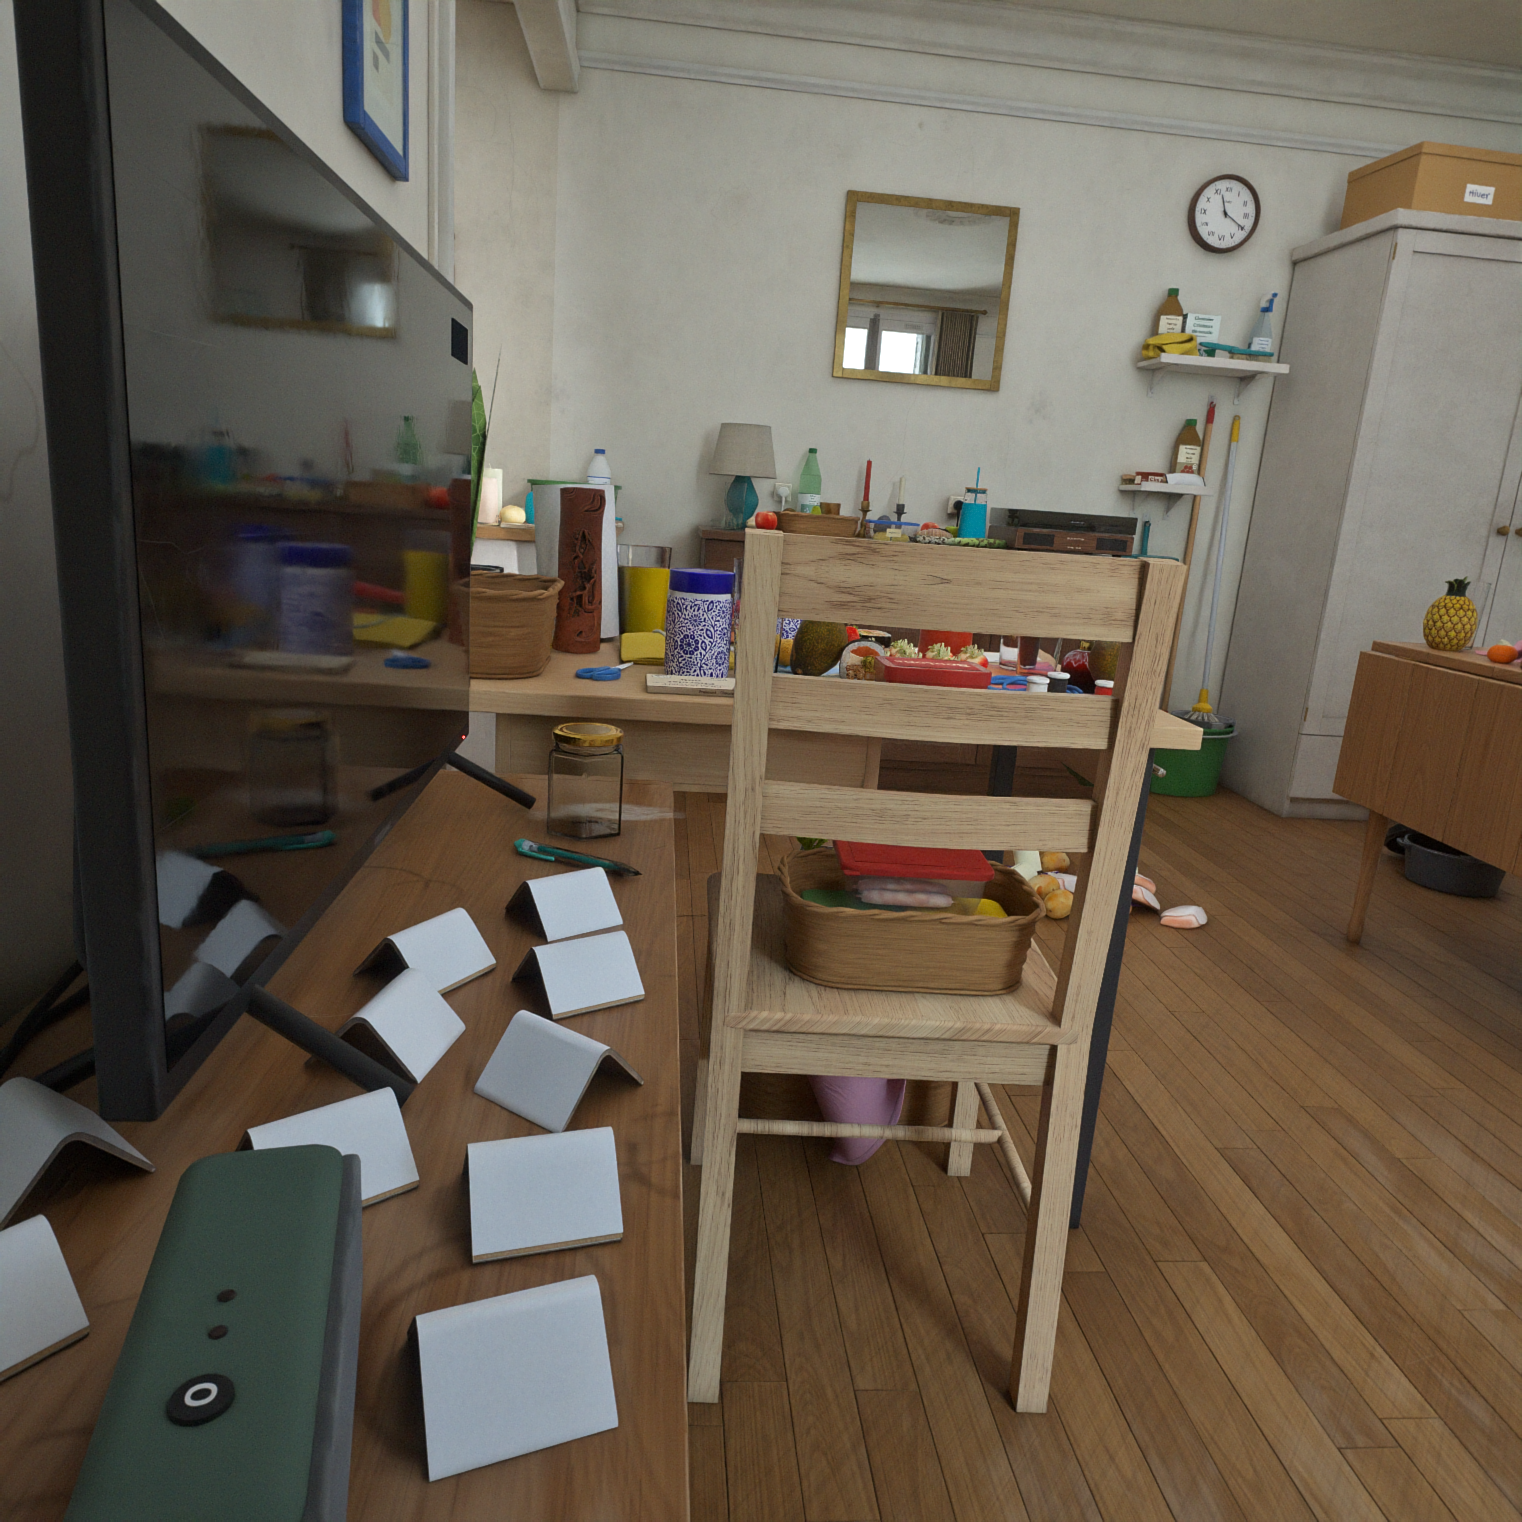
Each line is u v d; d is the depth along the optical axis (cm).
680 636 141.0
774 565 98.2
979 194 384.2
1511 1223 163.6
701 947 240.8
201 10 83.5
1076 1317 137.6
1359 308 359.3
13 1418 36.6
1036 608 99.8
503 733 133.0
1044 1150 118.2
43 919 67.9
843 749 137.3
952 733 103.4
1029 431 405.4
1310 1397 127.6
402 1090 55.0
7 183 60.5
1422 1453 120.9
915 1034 114.8
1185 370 399.7
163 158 40.7
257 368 51.0
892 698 102.6
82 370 37.6
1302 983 245.7
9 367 61.5
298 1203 36.9
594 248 377.3
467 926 72.5
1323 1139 182.6
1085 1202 160.9
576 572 153.8
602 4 358.1
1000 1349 131.4
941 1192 160.7
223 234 46.4
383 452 74.3
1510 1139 186.9
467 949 71.5
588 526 152.8
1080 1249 150.5
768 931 135.1
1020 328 396.3
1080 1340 133.8
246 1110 54.8
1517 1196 170.6
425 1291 43.6
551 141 368.2
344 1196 38.3
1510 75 380.5
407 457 81.2
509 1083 57.2
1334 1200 166.0
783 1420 118.9
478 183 369.2
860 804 106.5
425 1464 36.0
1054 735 104.7
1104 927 111.6
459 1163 51.9
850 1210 155.1
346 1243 36.1
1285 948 265.8
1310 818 390.7
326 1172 38.9
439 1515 34.3
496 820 104.0
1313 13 350.6
